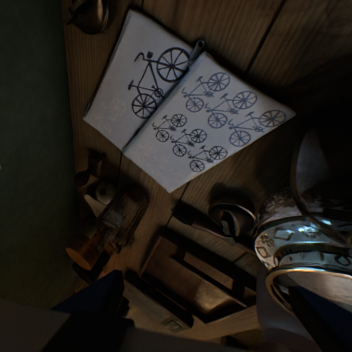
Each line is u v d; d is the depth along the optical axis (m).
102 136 0.357
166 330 3.231
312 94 0.169
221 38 0.184
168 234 0.382
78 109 0.355
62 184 0.462
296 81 0.170
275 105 0.174
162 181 0.305
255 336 1.821
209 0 0.175
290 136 0.194
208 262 0.344
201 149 0.240
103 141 0.363
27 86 0.272
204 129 0.226
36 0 0.234
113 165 0.384
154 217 0.398
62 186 0.466
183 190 0.314
